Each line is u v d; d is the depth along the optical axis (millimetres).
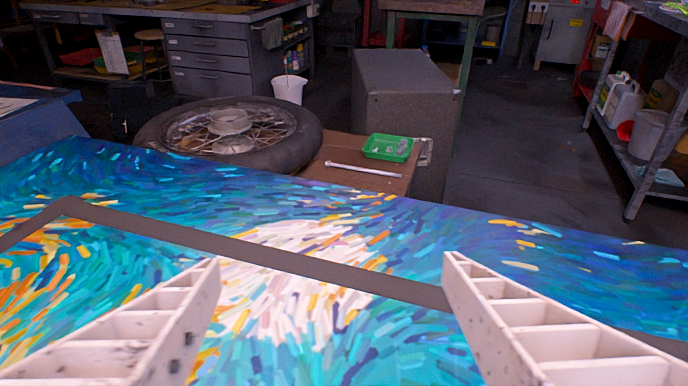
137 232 571
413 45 4946
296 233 574
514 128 2812
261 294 475
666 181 1812
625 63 3714
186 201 640
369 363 398
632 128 2221
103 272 501
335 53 4608
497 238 570
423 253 541
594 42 3880
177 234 568
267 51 2819
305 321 442
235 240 559
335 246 551
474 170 2285
